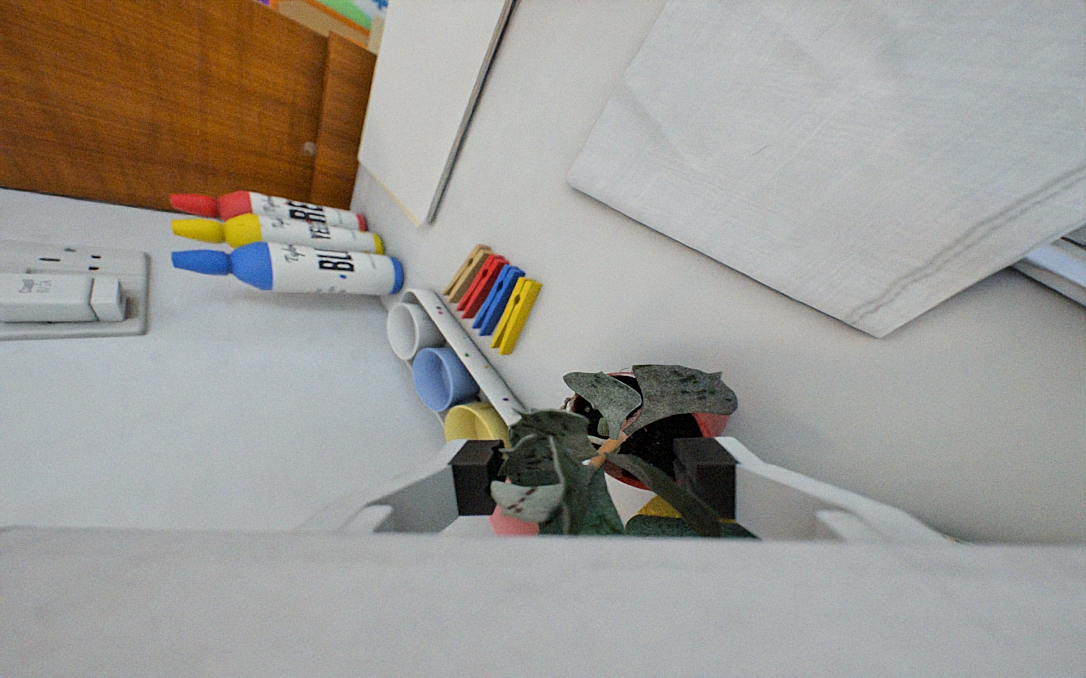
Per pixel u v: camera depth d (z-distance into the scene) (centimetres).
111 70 28.1
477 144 23.5
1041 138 7.6
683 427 10.8
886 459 10.3
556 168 18.6
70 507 17.4
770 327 12.1
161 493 19.4
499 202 22.4
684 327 14.4
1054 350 8.0
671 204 13.7
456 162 25.5
